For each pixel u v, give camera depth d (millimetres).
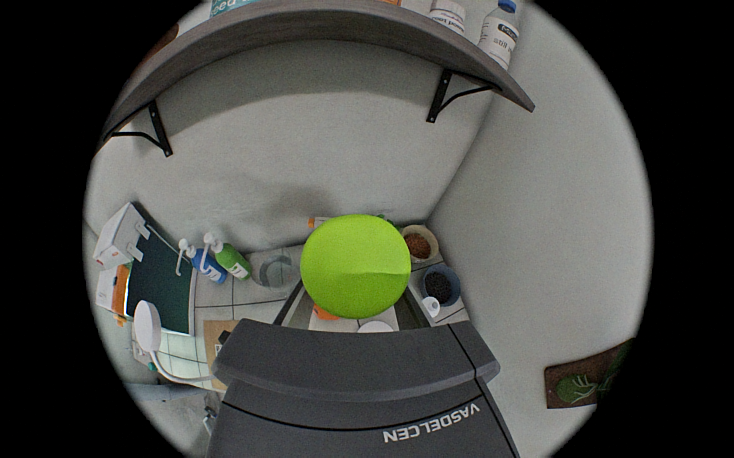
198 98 103
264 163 283
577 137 87
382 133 314
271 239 495
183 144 146
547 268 223
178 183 195
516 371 249
